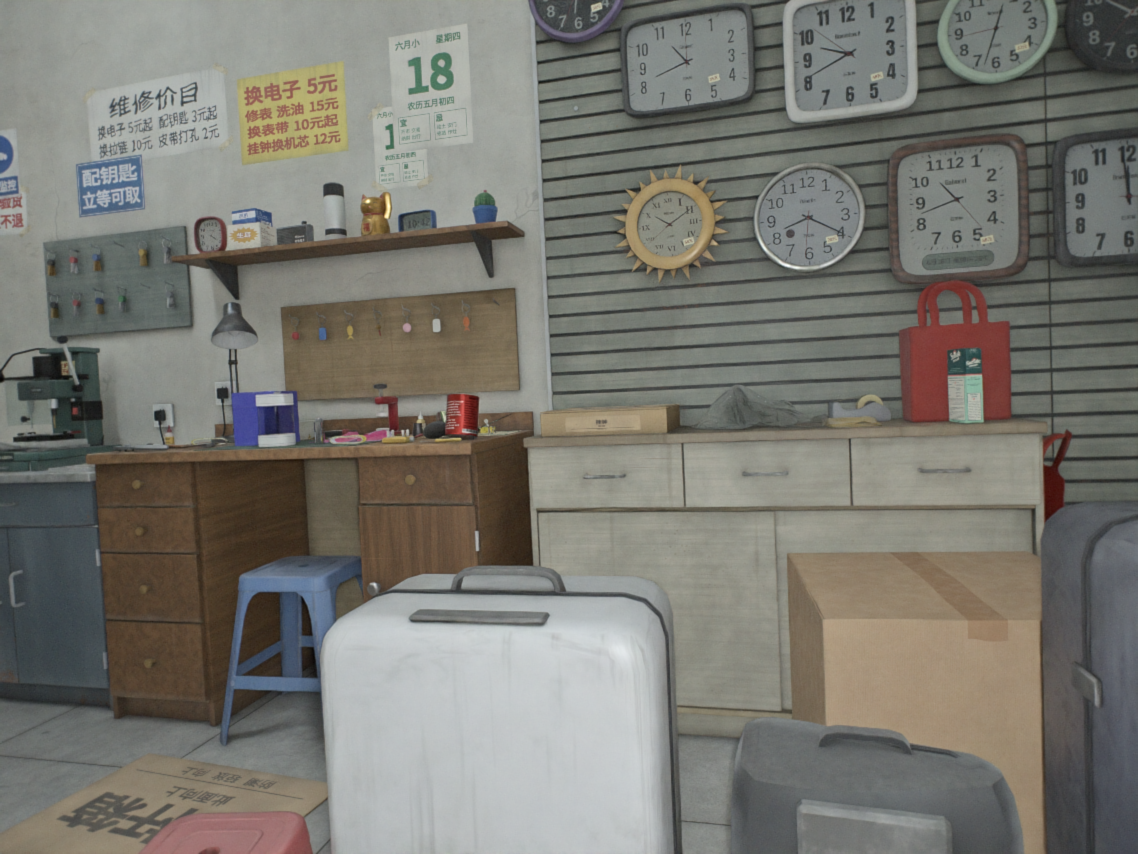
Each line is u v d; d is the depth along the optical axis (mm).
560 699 850
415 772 895
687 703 1955
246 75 2646
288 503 2548
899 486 1785
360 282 2576
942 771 823
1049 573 908
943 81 2051
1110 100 1957
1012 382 2045
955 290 1987
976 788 798
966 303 1976
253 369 2696
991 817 788
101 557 2224
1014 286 2032
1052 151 1995
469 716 876
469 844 884
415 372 2523
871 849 781
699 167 2221
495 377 2454
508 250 2441
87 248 2828
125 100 2775
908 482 1780
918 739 1235
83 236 2851
